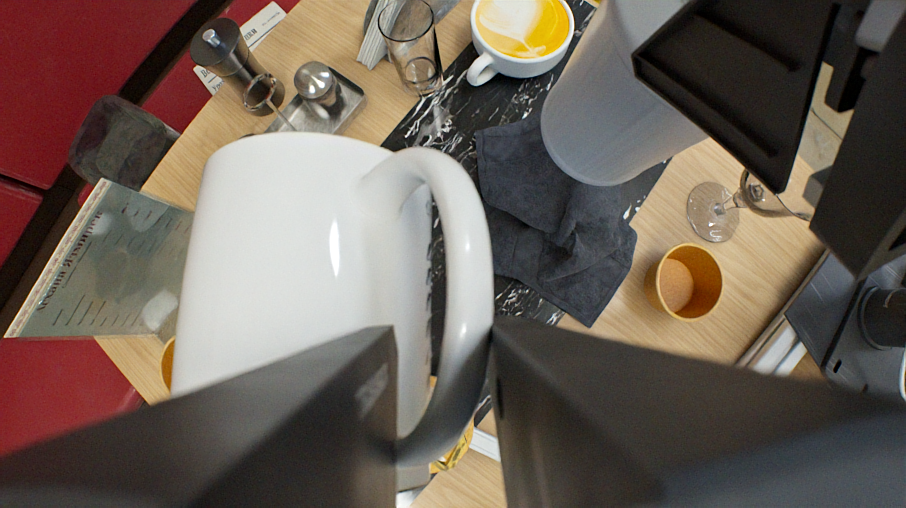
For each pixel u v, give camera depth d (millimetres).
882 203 72
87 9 603
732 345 450
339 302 118
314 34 527
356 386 62
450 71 508
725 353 449
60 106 666
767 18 89
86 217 292
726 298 457
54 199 838
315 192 124
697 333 454
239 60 410
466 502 442
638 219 475
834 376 383
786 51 88
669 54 136
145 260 389
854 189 77
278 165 125
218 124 517
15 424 752
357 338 88
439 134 498
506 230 464
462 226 97
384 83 512
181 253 430
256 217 121
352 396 59
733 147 123
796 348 405
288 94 517
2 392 764
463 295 92
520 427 61
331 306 117
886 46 61
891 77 62
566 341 63
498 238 463
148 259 392
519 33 445
